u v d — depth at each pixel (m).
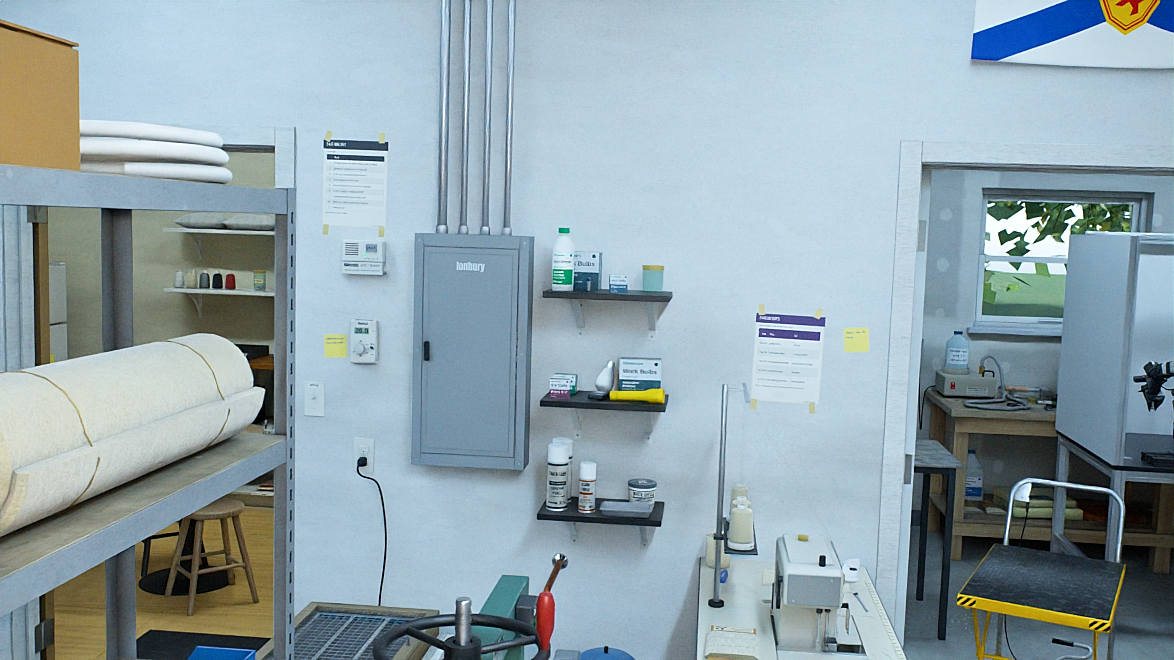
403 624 1.599
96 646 4.571
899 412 3.449
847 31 3.371
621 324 3.526
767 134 3.424
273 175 7.093
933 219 6.693
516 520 3.622
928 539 6.572
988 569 3.892
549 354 3.560
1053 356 6.695
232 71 3.581
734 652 2.662
